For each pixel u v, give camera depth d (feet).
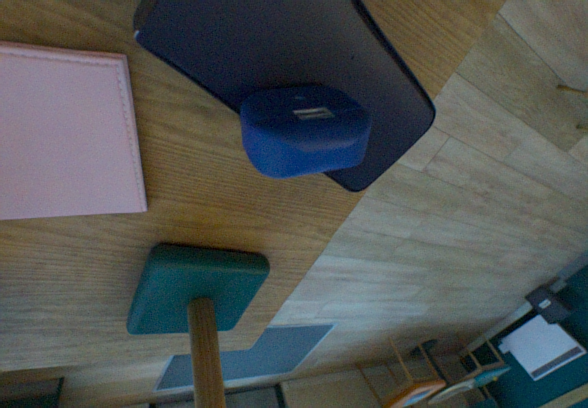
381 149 0.646
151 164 0.626
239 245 0.865
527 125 4.794
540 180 6.019
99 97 0.495
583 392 9.961
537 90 4.358
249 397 8.067
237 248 0.871
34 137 0.504
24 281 0.714
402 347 10.289
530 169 5.645
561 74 4.305
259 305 1.104
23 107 0.473
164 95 0.549
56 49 0.454
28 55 0.438
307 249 0.978
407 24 0.606
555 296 10.310
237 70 0.440
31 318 0.795
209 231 0.795
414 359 11.799
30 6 0.425
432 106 0.626
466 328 11.294
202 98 0.573
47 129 0.502
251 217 0.810
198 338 0.753
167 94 0.549
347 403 9.172
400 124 0.618
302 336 7.149
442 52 0.672
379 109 0.575
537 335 10.982
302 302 6.143
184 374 6.511
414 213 5.368
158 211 0.705
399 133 0.633
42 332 0.841
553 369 10.482
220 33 0.402
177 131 0.599
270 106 0.419
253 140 0.394
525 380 11.274
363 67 0.506
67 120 0.502
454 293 8.549
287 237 0.909
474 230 6.498
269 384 8.542
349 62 0.491
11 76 0.445
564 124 5.080
